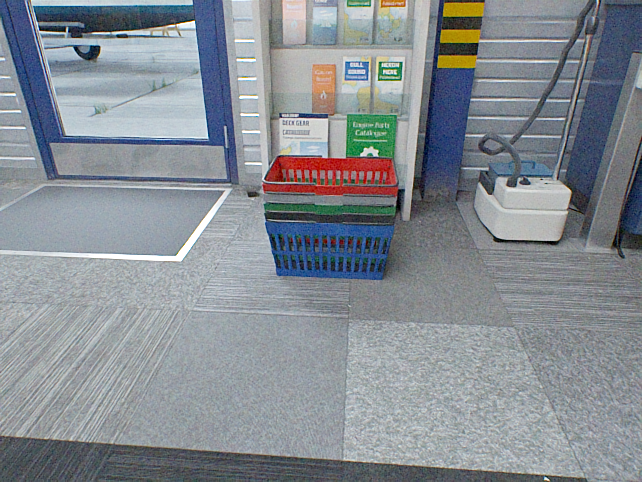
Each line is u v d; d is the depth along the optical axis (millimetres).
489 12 2010
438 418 1072
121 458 980
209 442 1015
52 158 2517
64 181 2546
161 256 1768
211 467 960
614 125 1624
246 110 2299
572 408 1097
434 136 2122
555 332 1352
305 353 1275
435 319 1410
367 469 954
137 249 1818
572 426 1050
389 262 1725
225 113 2319
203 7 2104
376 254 1554
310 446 1005
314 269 1614
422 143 2300
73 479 937
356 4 1876
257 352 1279
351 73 1929
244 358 1258
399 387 1159
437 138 2125
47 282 1610
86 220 2068
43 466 964
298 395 1137
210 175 2482
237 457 981
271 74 1976
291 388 1158
